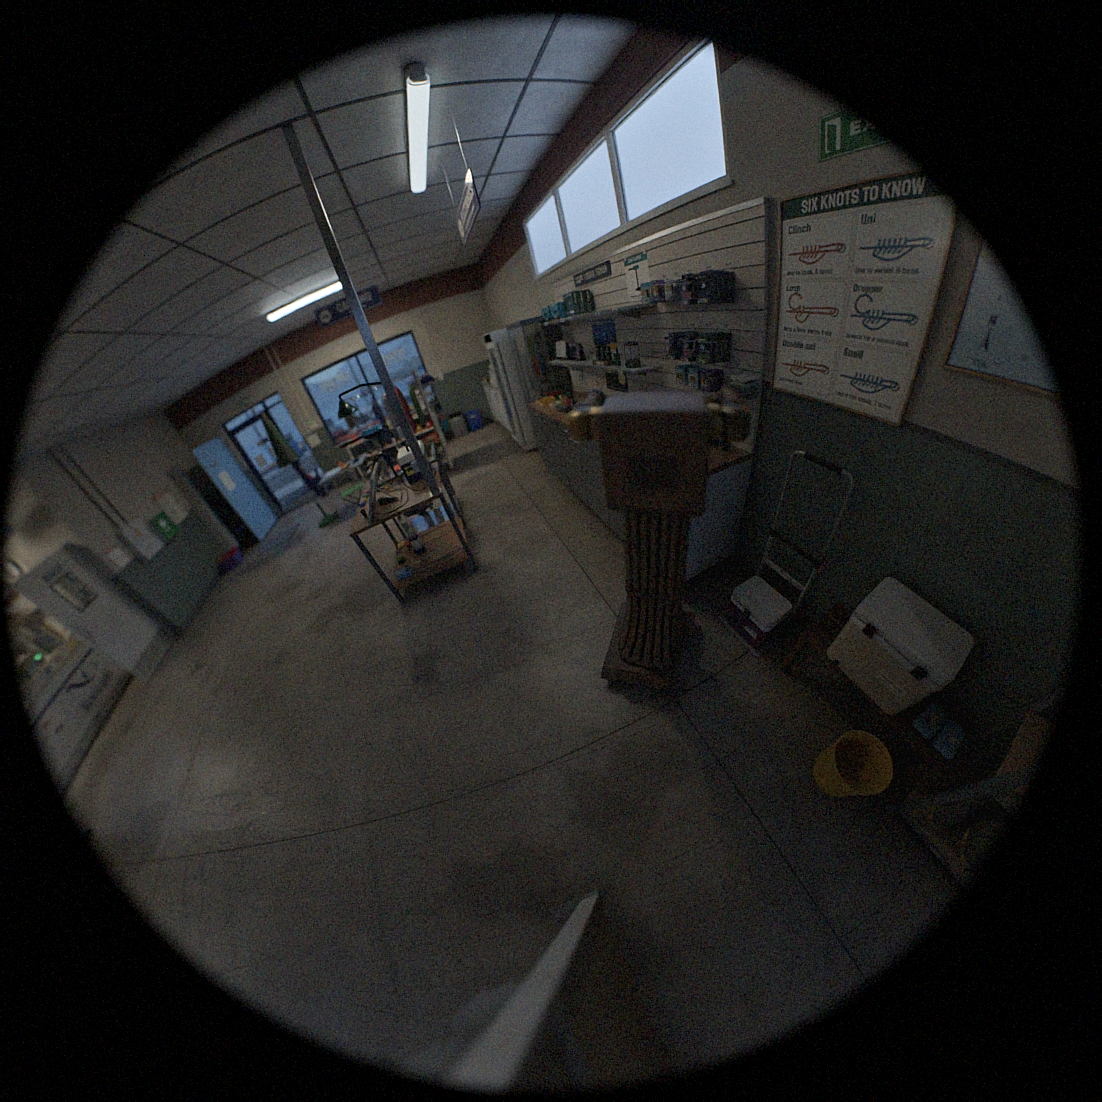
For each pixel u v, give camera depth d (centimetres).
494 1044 16.3
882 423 79.1
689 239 110.4
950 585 70.3
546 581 238.7
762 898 72.3
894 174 34.8
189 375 296.2
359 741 164.0
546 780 132.8
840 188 48.9
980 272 31.8
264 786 142.8
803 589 131.8
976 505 56.3
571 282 224.5
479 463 458.8
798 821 88.4
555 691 169.7
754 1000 47.2
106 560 223.5
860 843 72.1
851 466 98.5
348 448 518.0
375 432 262.7
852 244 57.0
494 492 371.6
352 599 277.6
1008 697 51.6
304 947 75.1
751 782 107.5
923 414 63.9
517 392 389.9
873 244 51.7
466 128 107.7
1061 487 32.3
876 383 74.5
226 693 212.4
